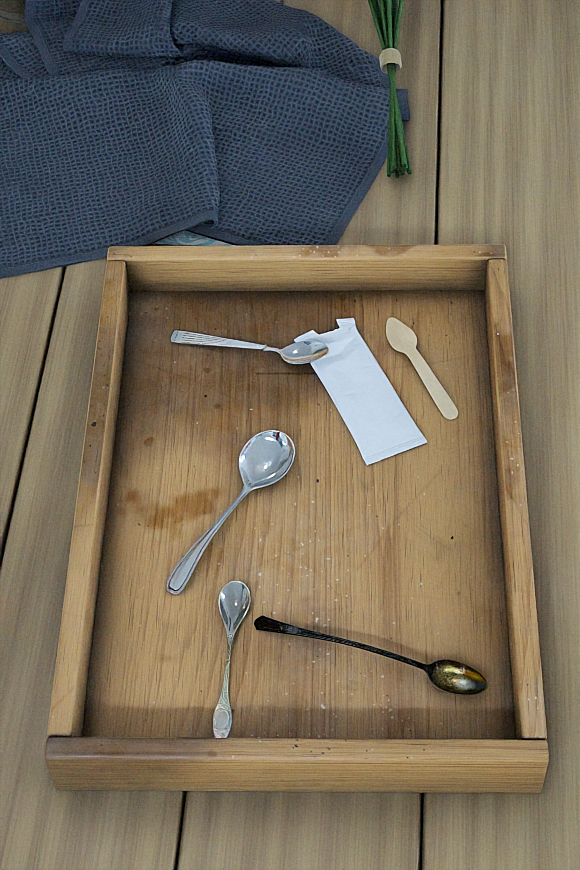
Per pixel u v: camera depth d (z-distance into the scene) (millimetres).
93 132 1412
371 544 1130
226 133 1405
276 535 1137
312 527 1140
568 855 998
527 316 1272
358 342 1238
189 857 1004
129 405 1213
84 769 1007
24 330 1279
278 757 990
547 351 1249
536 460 1185
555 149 1389
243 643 1084
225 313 1268
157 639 1088
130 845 1010
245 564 1123
